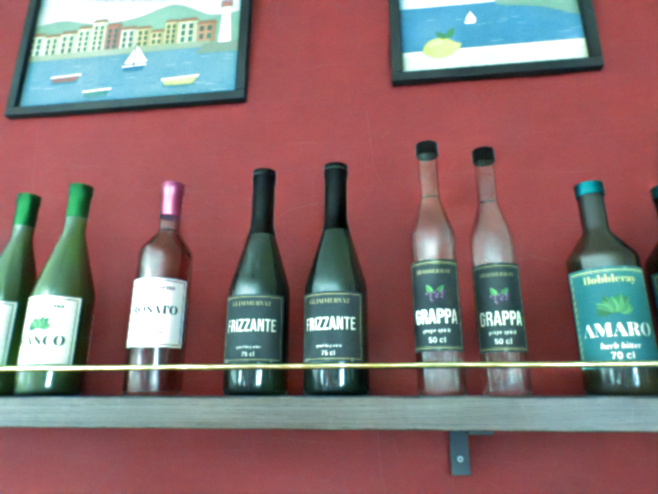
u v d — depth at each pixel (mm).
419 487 640
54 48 928
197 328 741
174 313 633
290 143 813
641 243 695
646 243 694
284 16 892
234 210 790
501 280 595
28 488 703
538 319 683
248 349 594
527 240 717
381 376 687
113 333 755
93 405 498
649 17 798
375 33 856
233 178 808
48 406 504
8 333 657
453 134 781
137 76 884
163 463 690
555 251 707
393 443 660
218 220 789
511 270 601
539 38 803
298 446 674
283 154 809
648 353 532
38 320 616
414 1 855
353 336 585
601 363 456
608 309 550
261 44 880
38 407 505
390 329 704
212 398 485
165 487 680
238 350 597
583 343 567
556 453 632
